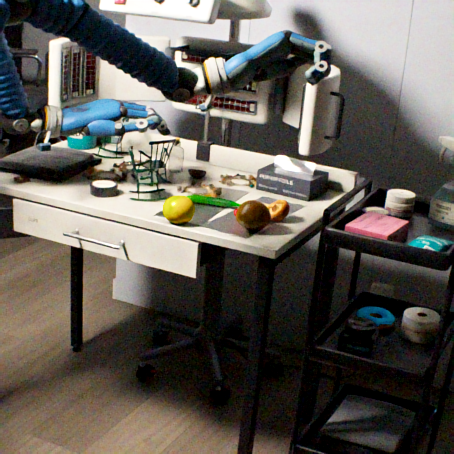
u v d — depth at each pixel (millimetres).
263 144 2784
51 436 2396
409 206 2077
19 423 2443
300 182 2165
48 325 3038
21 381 2665
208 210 2058
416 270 2693
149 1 1991
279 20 2616
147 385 2703
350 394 2305
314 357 2002
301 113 2046
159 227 1962
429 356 2050
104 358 2846
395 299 2270
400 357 2037
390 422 2170
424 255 1796
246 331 3061
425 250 1792
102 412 2536
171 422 2513
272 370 2791
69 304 3210
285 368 2866
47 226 2107
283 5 2593
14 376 2689
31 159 2241
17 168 2201
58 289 3327
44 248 3707
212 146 2403
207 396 2666
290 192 2189
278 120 2732
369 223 1907
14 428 2416
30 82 5258
